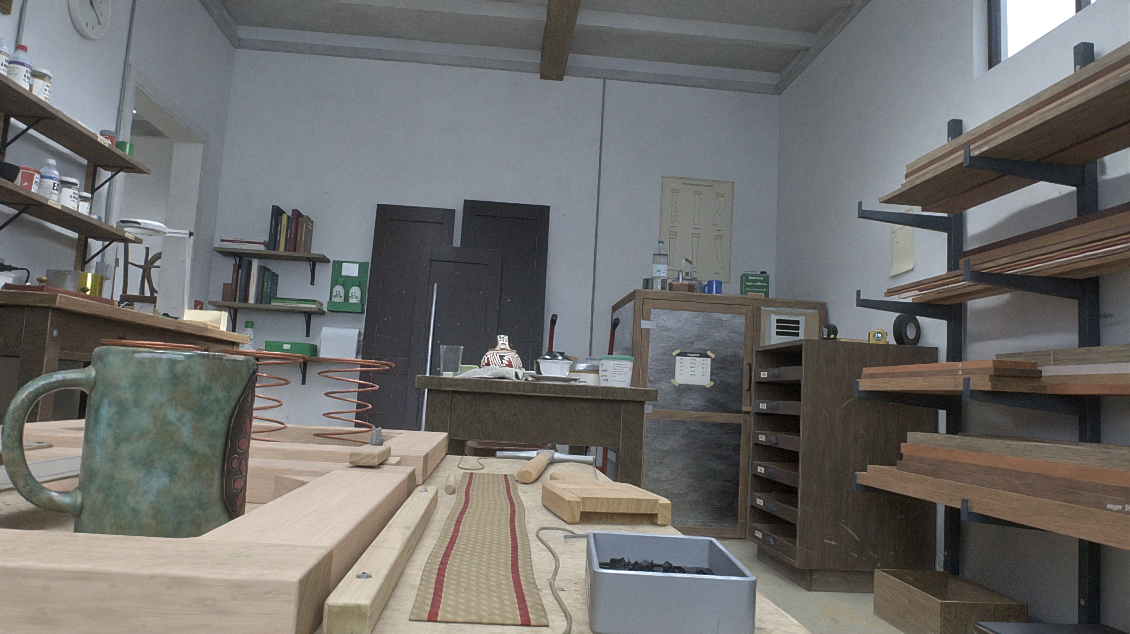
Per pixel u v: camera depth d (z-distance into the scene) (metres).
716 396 4.275
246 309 5.006
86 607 0.275
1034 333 2.675
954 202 2.899
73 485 0.617
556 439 2.152
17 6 2.857
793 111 5.150
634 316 4.280
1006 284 2.337
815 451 3.173
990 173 2.528
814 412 3.188
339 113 5.174
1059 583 2.469
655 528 0.624
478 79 5.273
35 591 0.274
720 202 5.325
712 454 4.243
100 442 0.416
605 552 0.428
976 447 2.302
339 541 0.356
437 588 0.391
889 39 3.866
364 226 5.117
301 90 5.168
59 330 2.062
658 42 5.098
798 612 2.796
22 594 0.274
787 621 0.372
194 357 0.425
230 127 5.107
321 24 5.103
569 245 5.216
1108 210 2.102
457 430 2.133
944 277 2.488
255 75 5.153
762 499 3.584
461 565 0.445
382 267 5.016
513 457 1.148
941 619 2.376
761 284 4.856
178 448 0.419
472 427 2.137
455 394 2.141
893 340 3.649
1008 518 2.101
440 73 5.256
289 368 4.993
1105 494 1.786
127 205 7.154
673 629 0.331
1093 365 2.136
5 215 2.881
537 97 5.294
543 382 2.124
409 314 4.977
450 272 5.013
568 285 5.190
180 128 4.443
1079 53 2.439
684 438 4.239
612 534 0.429
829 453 3.177
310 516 0.410
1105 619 2.269
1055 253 2.037
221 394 0.436
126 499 0.409
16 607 0.273
